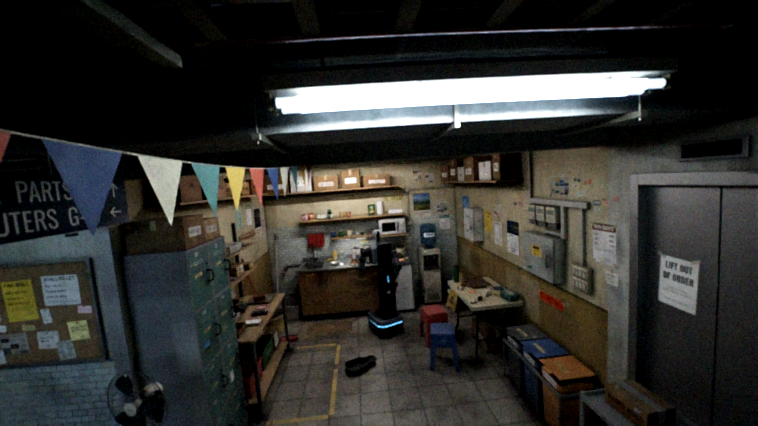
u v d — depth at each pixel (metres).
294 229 5.294
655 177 1.724
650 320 1.887
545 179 2.784
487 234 4.165
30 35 0.420
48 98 0.983
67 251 1.885
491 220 4.002
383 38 0.907
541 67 0.847
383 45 0.955
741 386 1.426
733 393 1.460
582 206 2.301
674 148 1.615
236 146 1.269
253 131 1.052
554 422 2.389
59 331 1.911
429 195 5.374
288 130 1.058
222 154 1.891
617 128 1.966
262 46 0.896
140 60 0.912
